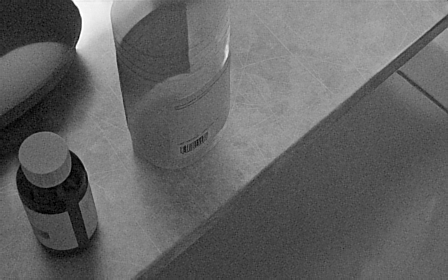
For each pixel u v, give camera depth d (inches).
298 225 39.24
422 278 38.22
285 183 40.11
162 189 29.40
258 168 29.74
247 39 31.92
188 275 38.23
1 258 28.35
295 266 38.43
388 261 38.54
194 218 28.96
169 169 29.71
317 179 40.20
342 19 32.30
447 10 32.49
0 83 31.04
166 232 28.75
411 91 42.18
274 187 40.02
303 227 39.20
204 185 29.46
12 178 29.54
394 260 38.56
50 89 30.46
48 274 28.13
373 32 32.07
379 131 41.26
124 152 29.97
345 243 38.89
